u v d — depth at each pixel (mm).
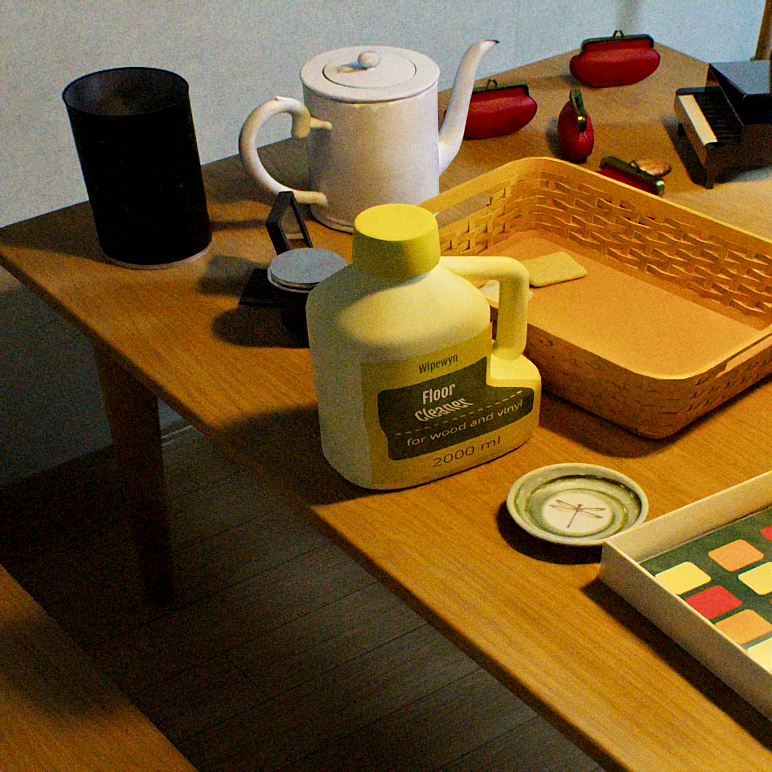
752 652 968
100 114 1315
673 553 1042
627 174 1366
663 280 1305
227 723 1735
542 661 975
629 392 1108
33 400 1919
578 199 1328
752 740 919
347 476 1111
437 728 1722
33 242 1401
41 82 1597
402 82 1292
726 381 1138
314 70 1314
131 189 1282
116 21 1597
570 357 1129
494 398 1075
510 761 1682
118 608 1886
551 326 1268
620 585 1010
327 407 1070
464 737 1710
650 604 987
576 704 945
